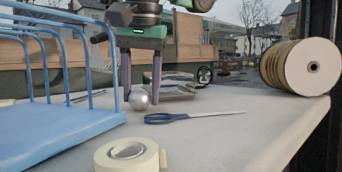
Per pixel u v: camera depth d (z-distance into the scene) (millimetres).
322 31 596
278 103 386
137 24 291
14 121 256
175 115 310
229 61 8675
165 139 228
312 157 651
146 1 285
